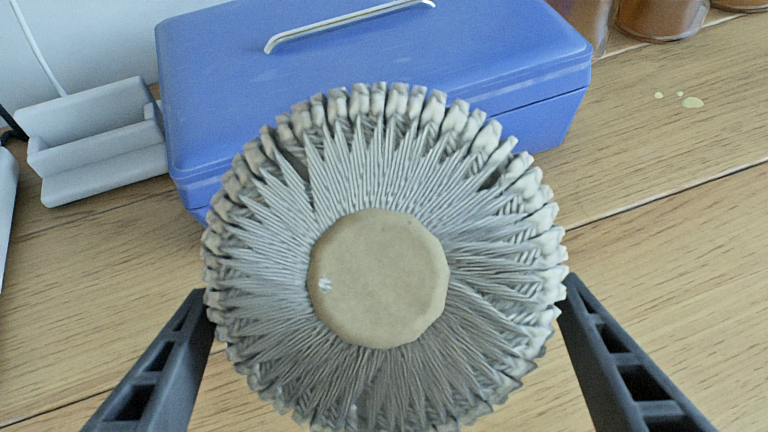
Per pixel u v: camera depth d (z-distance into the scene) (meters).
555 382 0.261
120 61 0.434
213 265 0.096
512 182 0.096
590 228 0.315
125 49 0.428
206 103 0.294
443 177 0.091
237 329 0.096
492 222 0.091
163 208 0.362
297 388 0.095
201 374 0.106
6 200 0.358
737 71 0.386
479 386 0.094
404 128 0.092
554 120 0.328
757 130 0.349
